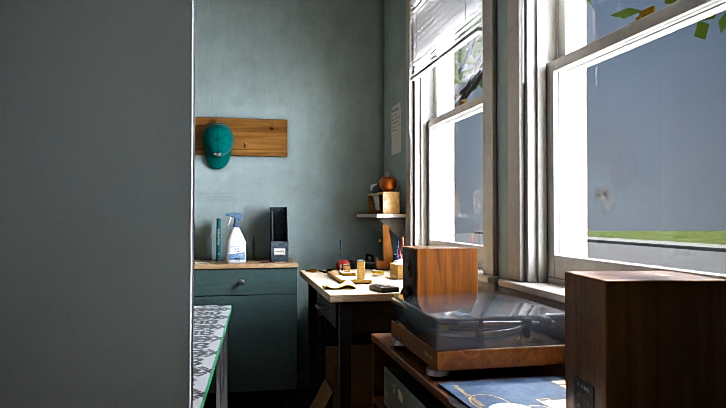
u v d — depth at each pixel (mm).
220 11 3709
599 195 1738
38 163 851
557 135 1960
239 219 3344
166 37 881
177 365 874
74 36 862
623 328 1004
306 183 3788
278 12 3777
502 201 2175
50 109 855
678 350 1009
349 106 3851
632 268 1570
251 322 3282
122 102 870
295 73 3789
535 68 2004
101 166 864
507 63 2100
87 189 860
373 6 3896
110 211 864
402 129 3456
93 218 861
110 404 859
